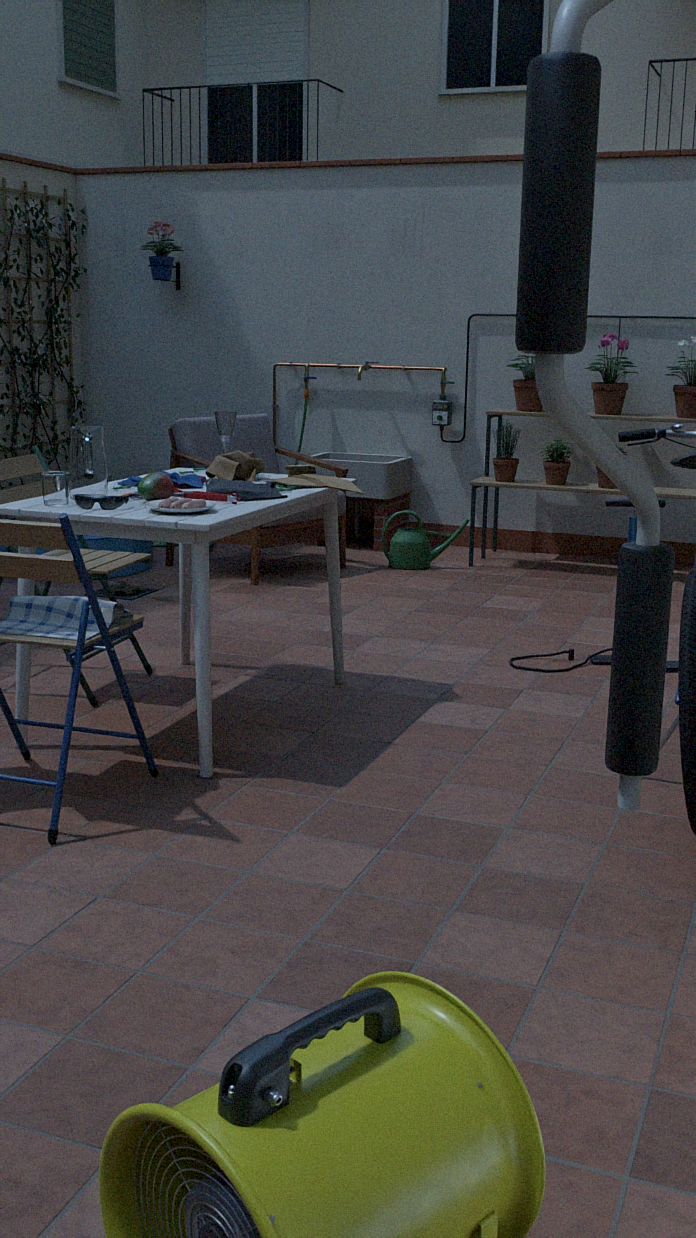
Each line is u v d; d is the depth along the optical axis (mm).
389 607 5591
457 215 6775
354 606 5601
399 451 7183
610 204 6476
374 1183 1364
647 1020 2293
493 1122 1496
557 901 2763
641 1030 2260
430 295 6923
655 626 619
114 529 3422
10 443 7224
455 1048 1532
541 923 2660
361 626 5237
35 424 7340
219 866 2915
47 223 7295
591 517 6862
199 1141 1305
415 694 4287
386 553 6487
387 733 3876
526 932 2618
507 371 6858
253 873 2882
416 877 2872
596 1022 2284
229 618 5338
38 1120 1977
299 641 4979
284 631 5130
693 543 6685
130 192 7448
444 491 7136
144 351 7641
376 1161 1378
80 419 7873
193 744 3750
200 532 3338
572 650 4750
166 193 7365
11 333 7082
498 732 3902
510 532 7039
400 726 3947
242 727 3909
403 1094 1451
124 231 7517
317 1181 1328
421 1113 1444
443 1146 1438
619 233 6491
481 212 6725
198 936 2580
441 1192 1420
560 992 2389
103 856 2957
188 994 2356
